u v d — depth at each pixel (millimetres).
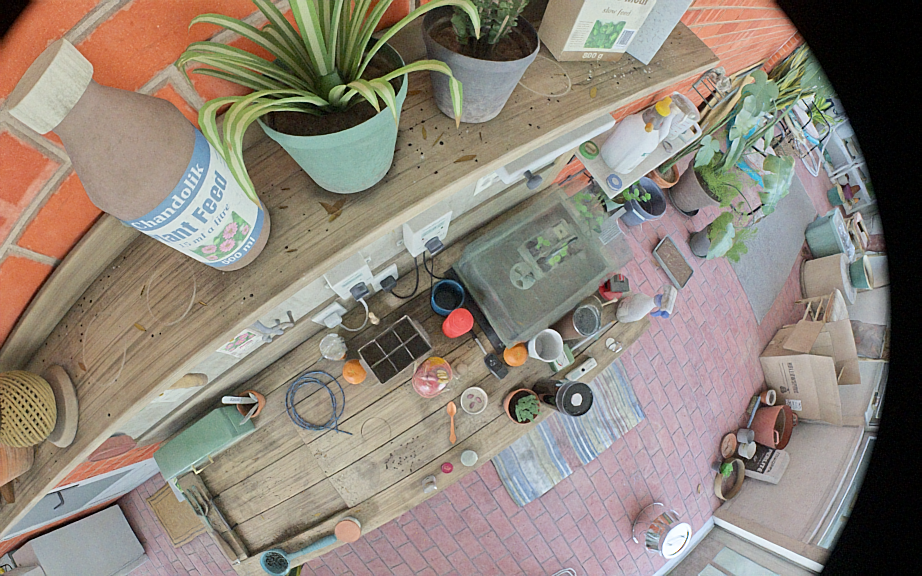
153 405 586
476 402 841
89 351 239
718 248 1384
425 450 832
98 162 97
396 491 819
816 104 1380
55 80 58
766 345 1654
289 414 850
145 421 634
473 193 656
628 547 1529
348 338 877
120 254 251
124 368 236
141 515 1641
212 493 855
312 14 101
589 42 236
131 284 246
